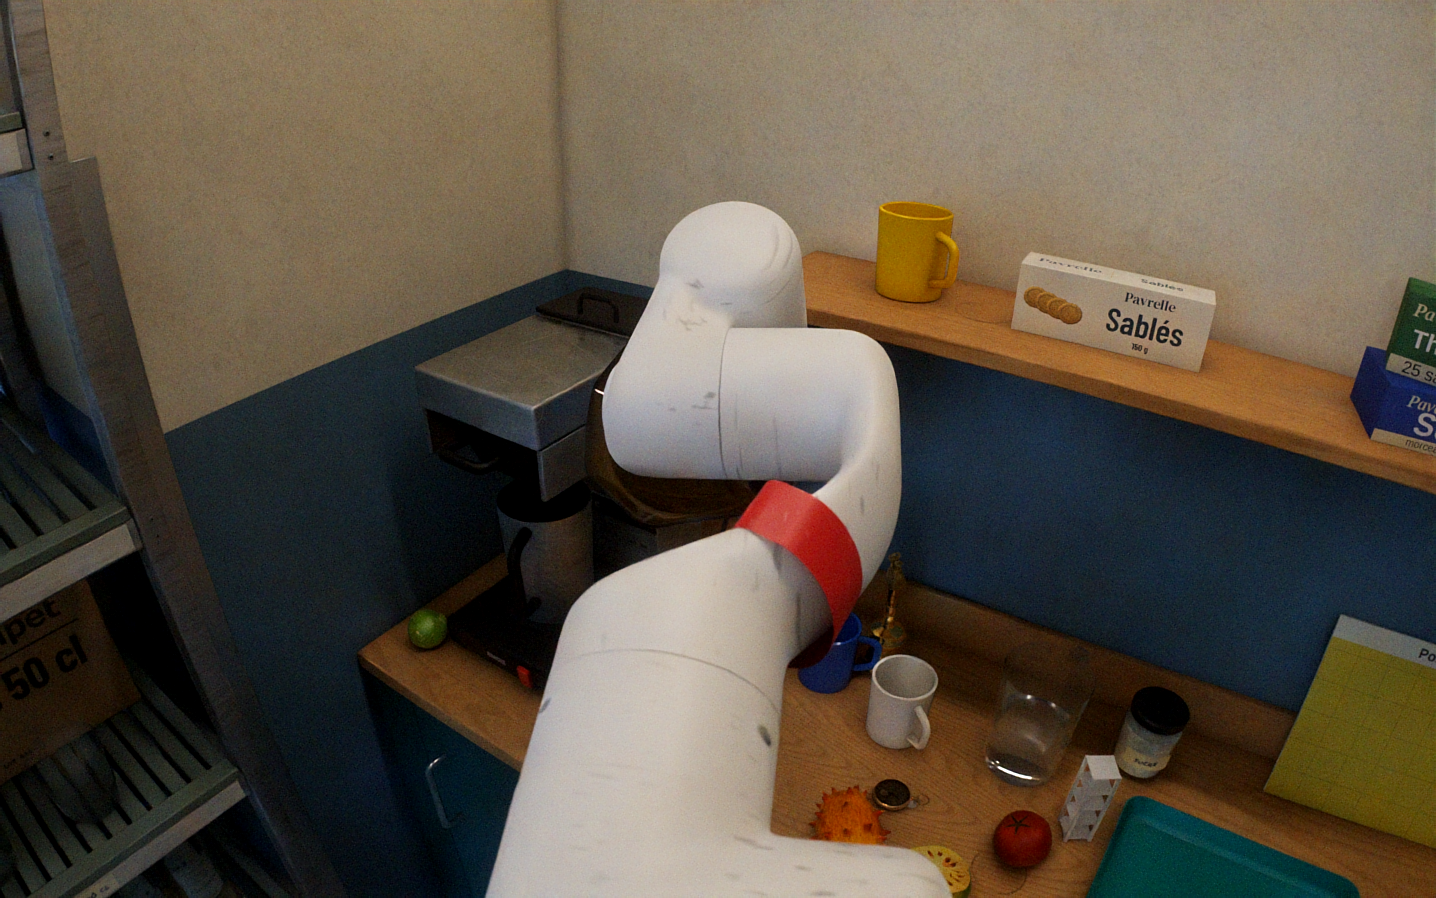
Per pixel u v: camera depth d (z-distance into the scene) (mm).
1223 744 975
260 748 1011
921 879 218
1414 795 797
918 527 1131
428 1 928
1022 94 833
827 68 940
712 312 416
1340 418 661
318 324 944
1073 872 827
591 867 214
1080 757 974
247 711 981
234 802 881
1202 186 768
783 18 941
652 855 217
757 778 255
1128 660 1016
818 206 1022
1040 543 1037
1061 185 851
